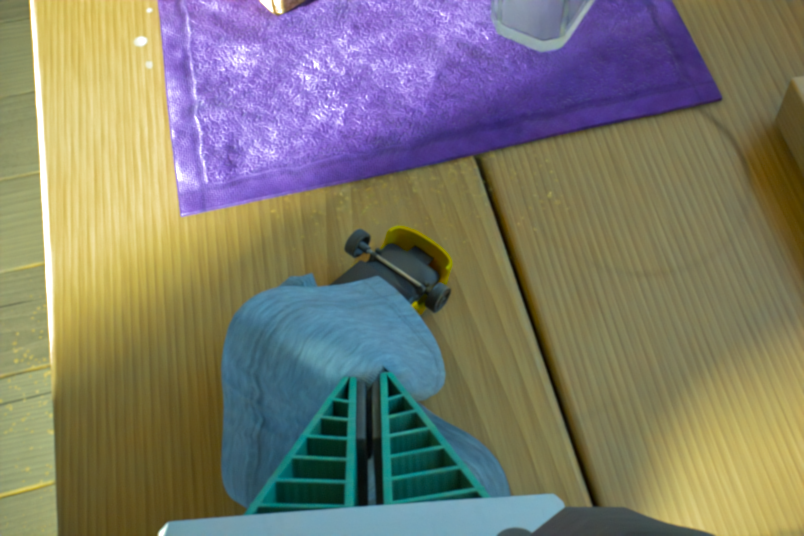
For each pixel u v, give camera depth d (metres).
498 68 0.409
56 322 0.351
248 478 0.303
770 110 0.401
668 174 0.384
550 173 0.385
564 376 0.340
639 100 0.400
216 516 0.316
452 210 0.376
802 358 0.344
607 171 0.385
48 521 1.214
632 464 0.324
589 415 0.333
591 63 0.410
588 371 0.341
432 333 0.349
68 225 0.372
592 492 0.324
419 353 0.306
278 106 0.399
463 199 0.378
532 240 0.369
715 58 0.415
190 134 0.391
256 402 0.291
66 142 0.393
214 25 0.422
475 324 0.351
